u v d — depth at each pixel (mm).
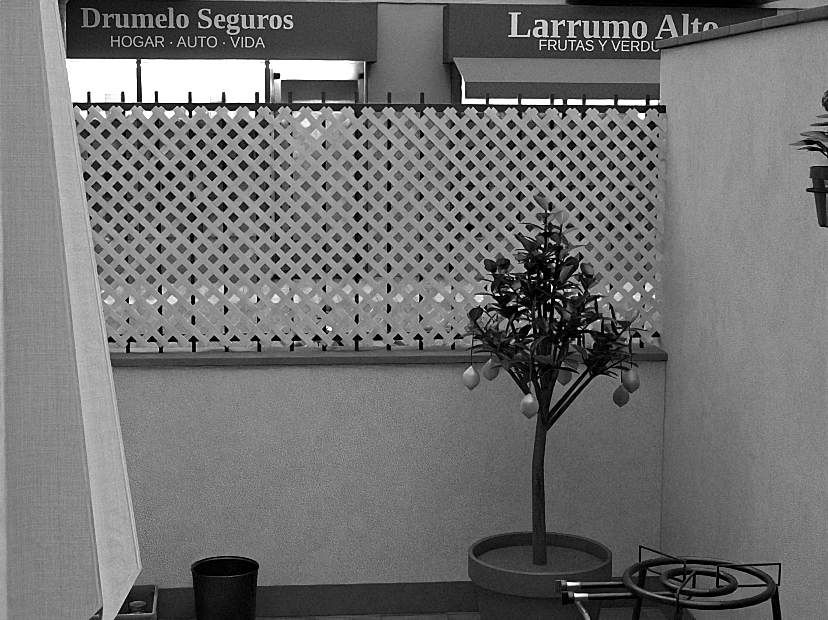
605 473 5335
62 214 2300
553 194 5260
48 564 2269
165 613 5245
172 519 5209
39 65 2217
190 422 5168
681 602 3480
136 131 5087
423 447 5258
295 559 5270
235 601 4928
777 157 4087
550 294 4542
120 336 5178
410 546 5304
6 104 2211
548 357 4477
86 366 2348
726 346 4576
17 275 2233
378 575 5307
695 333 4922
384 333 5264
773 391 4137
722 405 4623
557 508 5336
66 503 2260
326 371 5188
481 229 5246
